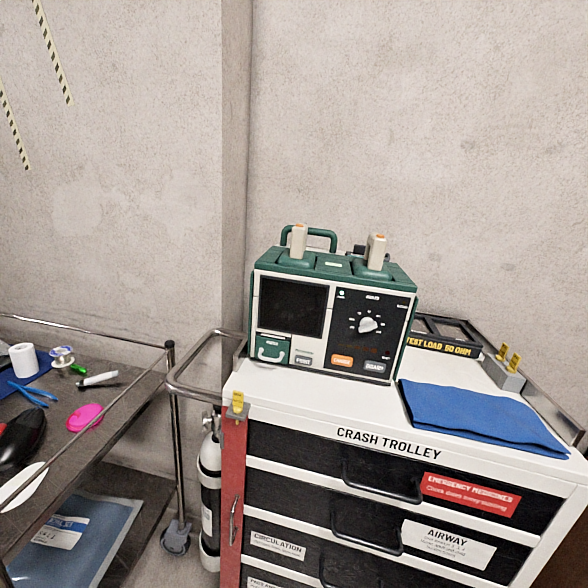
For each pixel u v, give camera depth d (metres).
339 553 0.576
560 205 0.689
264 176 0.801
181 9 0.538
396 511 0.504
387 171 0.735
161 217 0.691
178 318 0.786
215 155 0.615
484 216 0.726
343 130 0.723
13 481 0.481
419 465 0.459
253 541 0.620
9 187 0.748
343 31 0.656
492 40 0.614
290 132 0.749
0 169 0.734
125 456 1.052
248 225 0.859
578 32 0.587
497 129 0.662
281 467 0.523
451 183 0.716
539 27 0.595
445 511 0.480
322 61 0.683
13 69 0.640
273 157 0.779
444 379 0.578
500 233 0.733
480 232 0.741
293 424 0.481
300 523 0.567
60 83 0.629
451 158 0.698
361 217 0.787
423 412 0.455
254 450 0.523
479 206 0.721
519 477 0.427
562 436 0.461
